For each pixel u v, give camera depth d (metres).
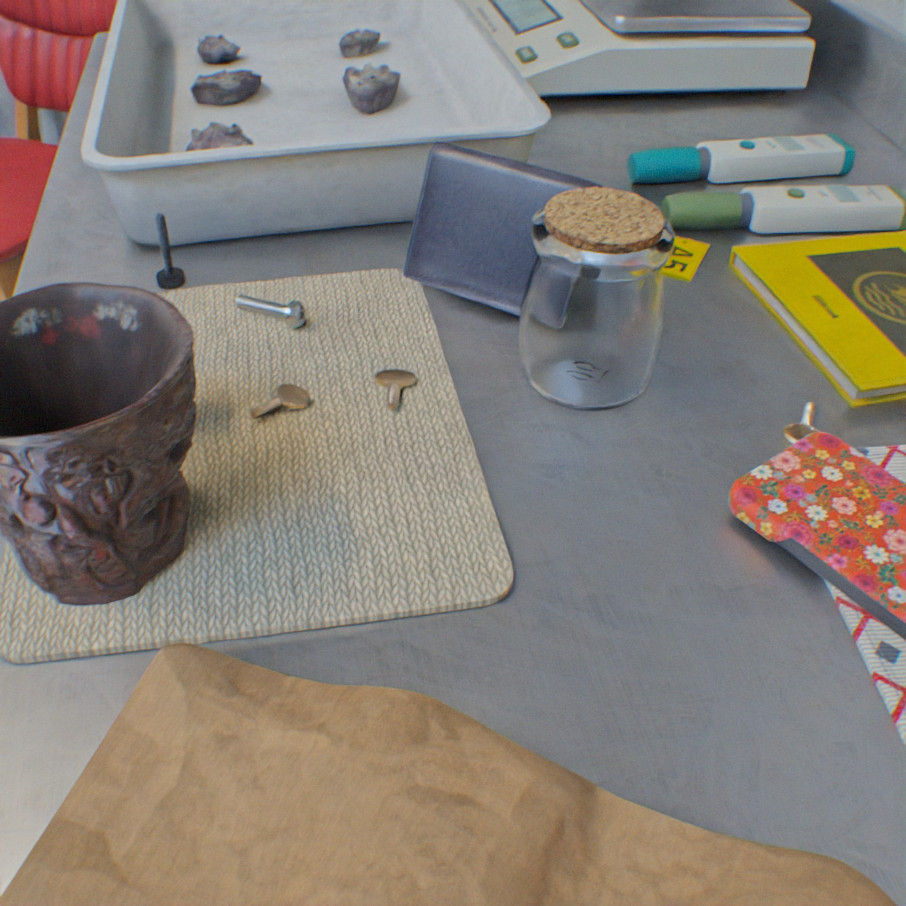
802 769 0.348
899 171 0.743
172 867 0.316
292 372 0.521
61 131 2.272
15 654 0.378
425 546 0.427
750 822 0.332
